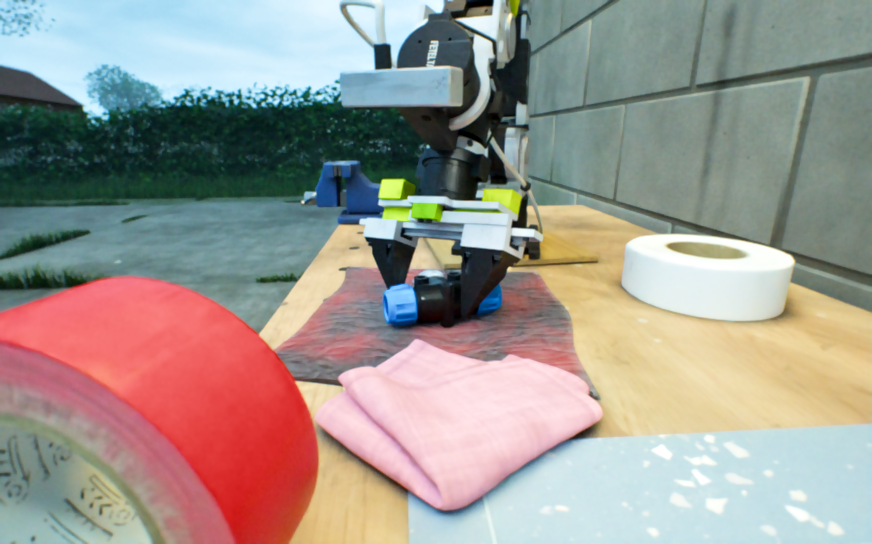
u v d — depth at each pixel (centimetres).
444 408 25.8
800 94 52.7
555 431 24.3
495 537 19.4
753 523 20.0
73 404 10.8
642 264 46.9
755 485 22.2
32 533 15.1
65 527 15.9
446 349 36.8
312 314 44.4
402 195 42.9
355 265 61.8
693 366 34.0
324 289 52.0
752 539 19.3
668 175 79.4
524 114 60.6
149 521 11.5
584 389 29.3
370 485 22.5
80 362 10.6
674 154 77.5
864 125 45.6
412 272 58.1
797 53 53.0
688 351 36.4
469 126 40.3
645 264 46.5
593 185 111.3
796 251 53.9
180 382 11.7
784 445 25.1
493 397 26.9
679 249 52.0
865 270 45.9
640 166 88.7
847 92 47.3
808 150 52.0
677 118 76.4
